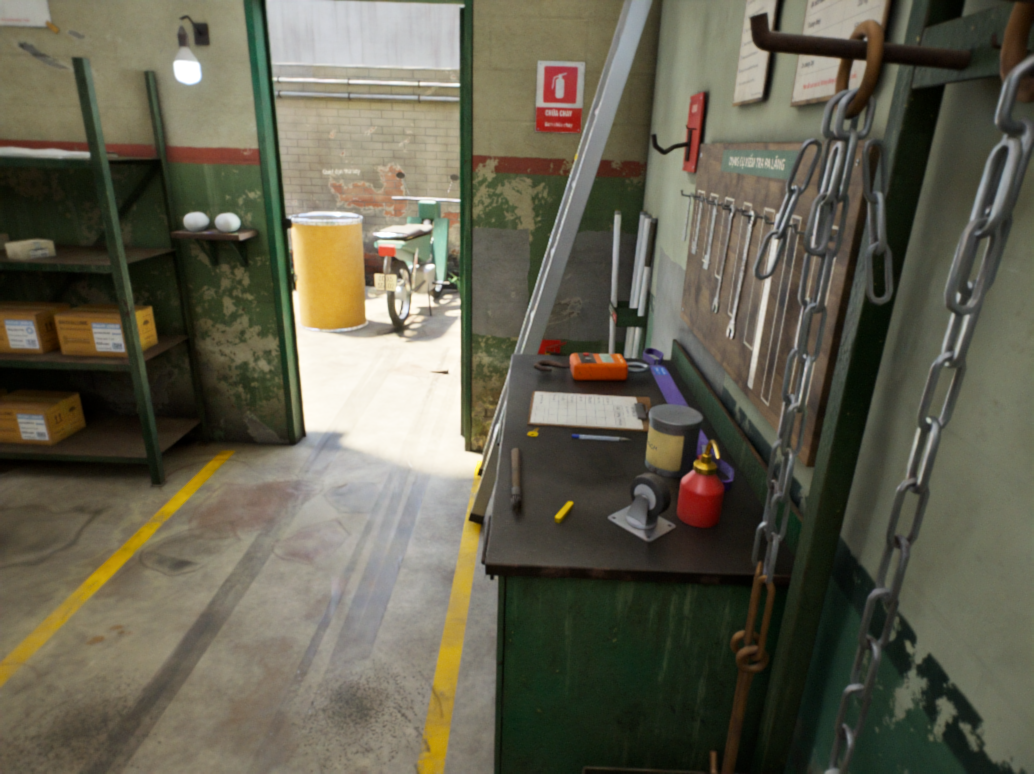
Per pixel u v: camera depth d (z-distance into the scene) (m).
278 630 2.097
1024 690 0.617
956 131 0.748
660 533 1.141
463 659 2.004
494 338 3.152
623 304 2.962
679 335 2.109
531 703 1.176
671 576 1.049
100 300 3.133
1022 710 0.618
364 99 6.478
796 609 0.971
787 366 0.756
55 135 2.875
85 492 2.864
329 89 6.454
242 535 2.592
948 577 0.733
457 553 2.523
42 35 2.737
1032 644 0.609
